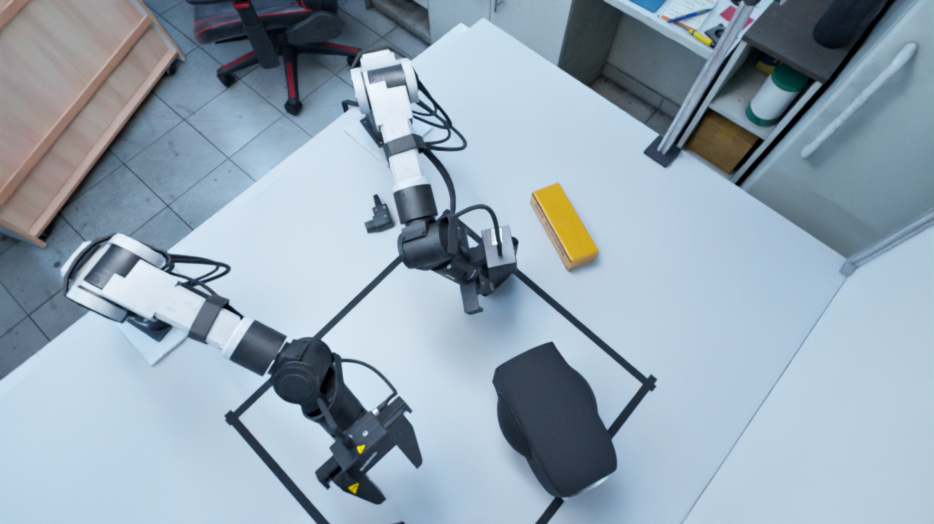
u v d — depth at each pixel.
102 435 0.909
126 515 0.858
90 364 0.961
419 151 0.791
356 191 1.115
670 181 1.128
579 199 1.108
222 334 0.635
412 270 1.040
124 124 2.130
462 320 0.997
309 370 0.639
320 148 1.161
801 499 0.610
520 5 1.770
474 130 1.183
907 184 1.108
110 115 2.102
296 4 1.880
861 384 0.684
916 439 0.515
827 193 1.256
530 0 1.724
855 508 0.518
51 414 0.924
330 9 1.872
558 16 1.690
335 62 2.361
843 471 0.580
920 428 0.522
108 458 0.894
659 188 1.120
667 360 0.966
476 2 1.909
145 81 2.206
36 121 1.855
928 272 0.752
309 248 1.059
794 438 0.735
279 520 0.855
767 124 1.485
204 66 2.349
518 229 1.078
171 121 2.222
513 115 1.200
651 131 1.183
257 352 0.633
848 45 1.281
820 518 0.554
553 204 1.048
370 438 0.624
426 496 0.871
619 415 0.925
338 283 1.028
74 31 1.905
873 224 1.231
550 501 0.868
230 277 1.033
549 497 0.870
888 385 0.628
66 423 0.917
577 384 0.801
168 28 2.446
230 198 2.066
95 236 1.995
